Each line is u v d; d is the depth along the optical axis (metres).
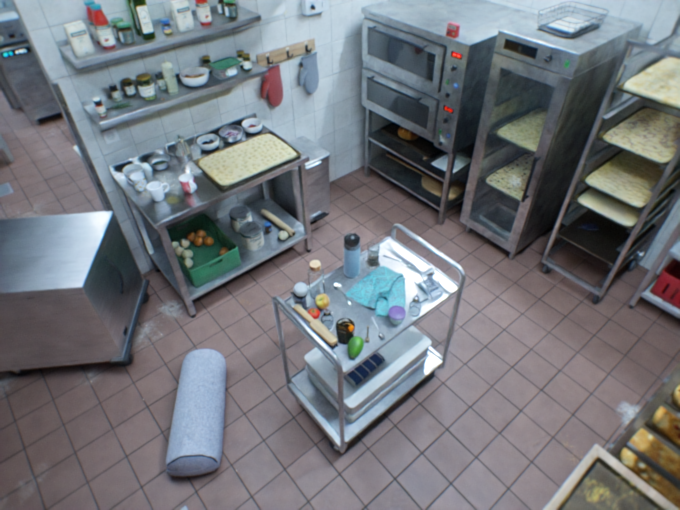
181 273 2.962
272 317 3.246
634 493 1.552
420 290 2.295
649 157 2.567
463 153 3.917
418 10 3.387
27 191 4.361
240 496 2.401
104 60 2.393
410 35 3.214
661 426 1.597
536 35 2.710
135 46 2.460
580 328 3.148
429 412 2.723
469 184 3.525
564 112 2.755
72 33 2.277
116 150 2.943
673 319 3.196
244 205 3.601
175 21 2.584
